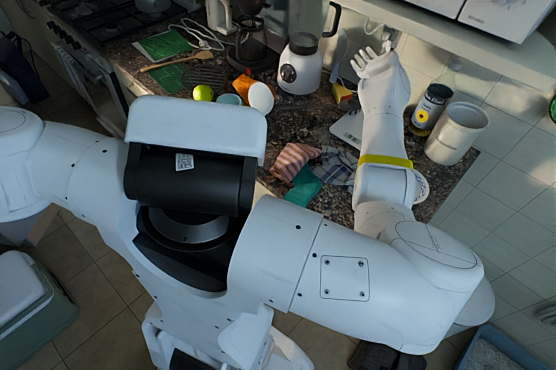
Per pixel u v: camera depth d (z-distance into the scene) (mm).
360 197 535
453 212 1299
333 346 1509
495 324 1493
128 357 1450
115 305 1584
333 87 1202
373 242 291
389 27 1025
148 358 1450
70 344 1472
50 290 1273
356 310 262
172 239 295
